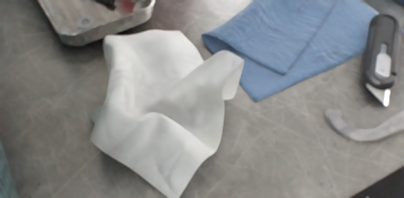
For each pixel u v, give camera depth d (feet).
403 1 2.297
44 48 2.146
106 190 1.710
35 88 2.003
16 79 2.033
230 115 1.914
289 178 1.739
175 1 2.345
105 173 1.752
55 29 2.050
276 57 2.096
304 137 1.849
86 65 2.083
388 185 1.697
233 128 1.875
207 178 1.739
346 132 1.837
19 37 2.188
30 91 1.993
